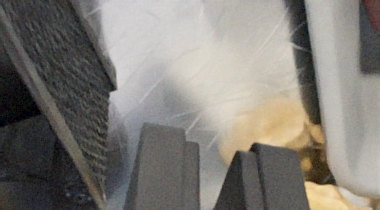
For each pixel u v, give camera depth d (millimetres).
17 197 221
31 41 131
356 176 229
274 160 63
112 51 194
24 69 120
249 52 203
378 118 233
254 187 61
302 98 223
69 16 170
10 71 193
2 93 199
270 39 200
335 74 187
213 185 253
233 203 64
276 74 212
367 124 230
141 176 56
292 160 64
